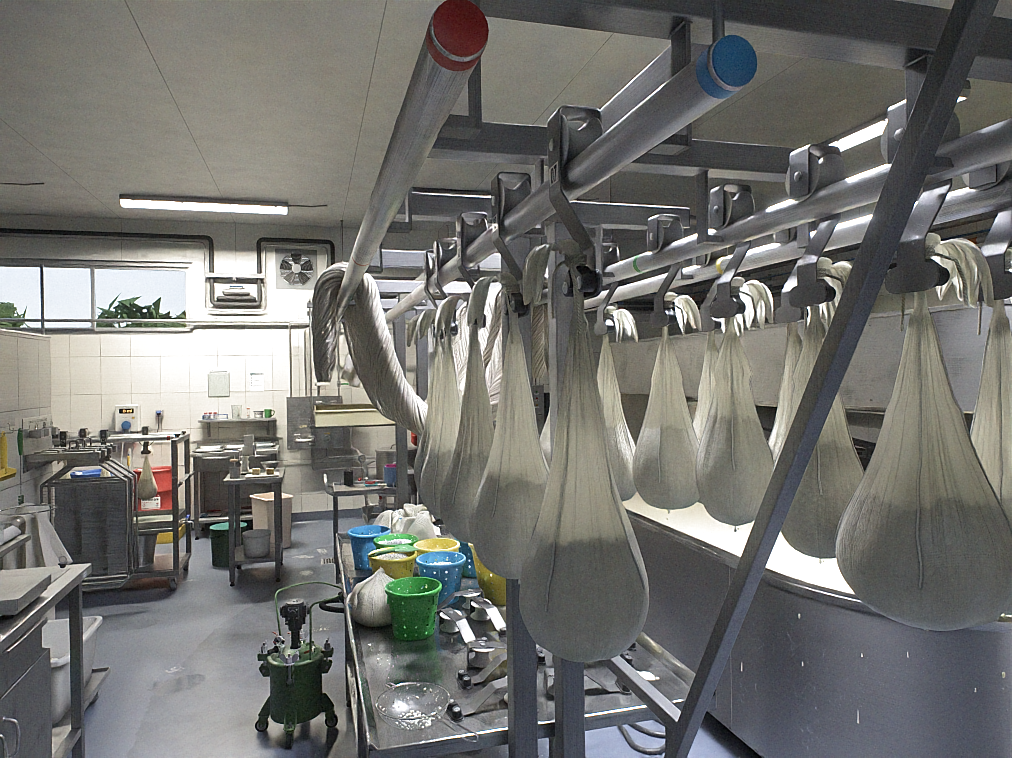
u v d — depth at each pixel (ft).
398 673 6.406
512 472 3.524
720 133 16.214
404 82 13.091
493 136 3.561
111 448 13.396
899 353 9.056
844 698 7.773
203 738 10.356
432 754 5.185
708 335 5.427
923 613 2.518
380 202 2.917
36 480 12.819
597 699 5.864
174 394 24.301
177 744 10.199
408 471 12.052
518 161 3.711
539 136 3.628
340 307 7.309
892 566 2.573
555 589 2.597
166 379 24.232
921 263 2.686
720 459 3.821
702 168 3.897
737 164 3.951
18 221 23.022
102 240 23.697
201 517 23.498
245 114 14.560
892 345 9.162
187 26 10.871
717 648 2.951
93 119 14.702
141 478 18.398
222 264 24.732
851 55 2.512
